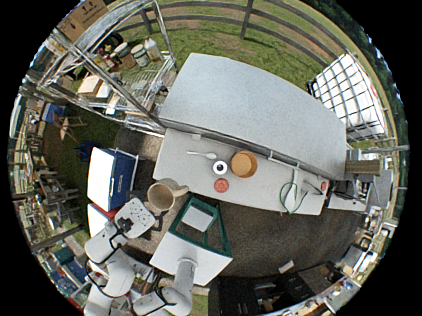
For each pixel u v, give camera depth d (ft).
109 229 0.625
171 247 1.526
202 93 1.383
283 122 1.358
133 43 5.241
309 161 1.325
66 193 3.417
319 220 4.405
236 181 1.698
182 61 4.981
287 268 4.146
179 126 1.556
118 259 0.565
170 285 4.212
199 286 4.221
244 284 3.527
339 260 3.892
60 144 4.813
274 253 4.346
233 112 1.366
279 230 4.439
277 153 1.436
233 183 1.697
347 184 1.269
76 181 4.627
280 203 1.669
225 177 1.703
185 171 1.711
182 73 1.407
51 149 4.815
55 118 2.403
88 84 1.364
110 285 0.316
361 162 0.947
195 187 1.696
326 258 4.091
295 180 1.618
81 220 4.454
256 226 4.475
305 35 2.770
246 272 4.283
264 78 1.400
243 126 1.355
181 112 1.369
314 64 5.064
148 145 4.707
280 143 1.341
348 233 4.155
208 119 1.361
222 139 1.623
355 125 2.138
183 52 5.034
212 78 1.398
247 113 1.364
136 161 4.029
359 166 0.988
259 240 4.423
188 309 0.571
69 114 4.958
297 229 4.415
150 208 4.549
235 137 1.364
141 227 0.824
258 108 1.369
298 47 3.951
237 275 4.276
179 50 5.052
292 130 1.351
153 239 4.450
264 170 1.704
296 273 3.941
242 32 4.544
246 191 1.688
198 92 1.384
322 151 1.332
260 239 4.426
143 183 4.615
